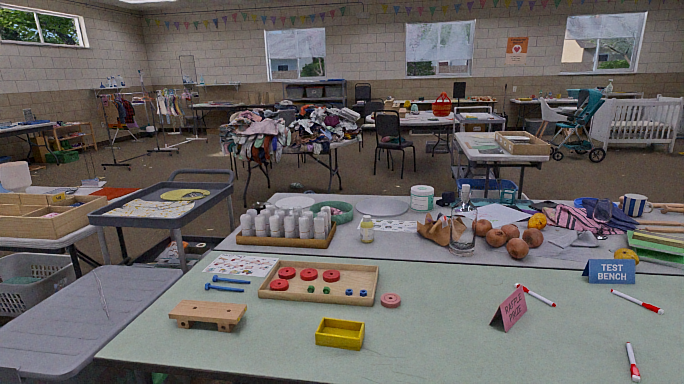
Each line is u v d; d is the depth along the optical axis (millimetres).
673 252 1272
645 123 6376
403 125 5115
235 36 9140
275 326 1043
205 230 3604
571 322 1025
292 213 1559
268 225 1599
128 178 5559
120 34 8770
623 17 7764
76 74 7648
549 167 5517
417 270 1314
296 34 8996
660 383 822
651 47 7805
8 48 6350
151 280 1511
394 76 8812
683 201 4012
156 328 1048
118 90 8752
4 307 2330
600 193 4335
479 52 8364
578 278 1237
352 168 5775
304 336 1000
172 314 1037
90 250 3250
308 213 1553
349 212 1749
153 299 1378
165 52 9551
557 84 8300
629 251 1260
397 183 4940
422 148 7110
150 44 9553
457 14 8210
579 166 5526
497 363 890
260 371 886
